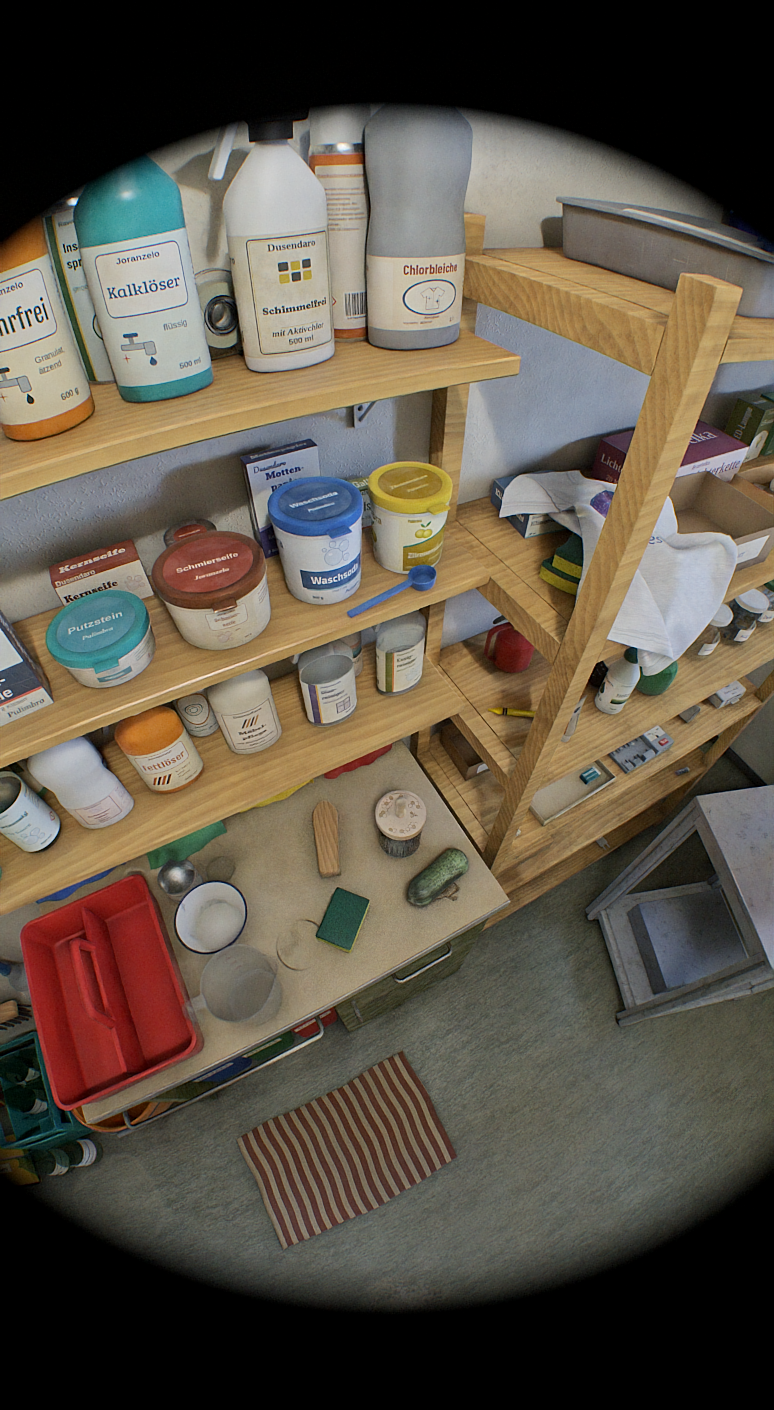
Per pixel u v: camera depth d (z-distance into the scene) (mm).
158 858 986
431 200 377
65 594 568
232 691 700
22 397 339
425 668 923
